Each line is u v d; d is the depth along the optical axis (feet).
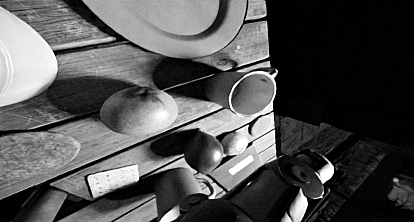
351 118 3.857
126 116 0.368
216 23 0.576
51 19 0.381
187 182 0.745
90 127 0.536
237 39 0.687
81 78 0.463
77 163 0.567
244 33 0.692
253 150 1.156
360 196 38.359
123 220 0.823
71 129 0.509
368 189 41.669
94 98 0.503
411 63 2.365
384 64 2.632
